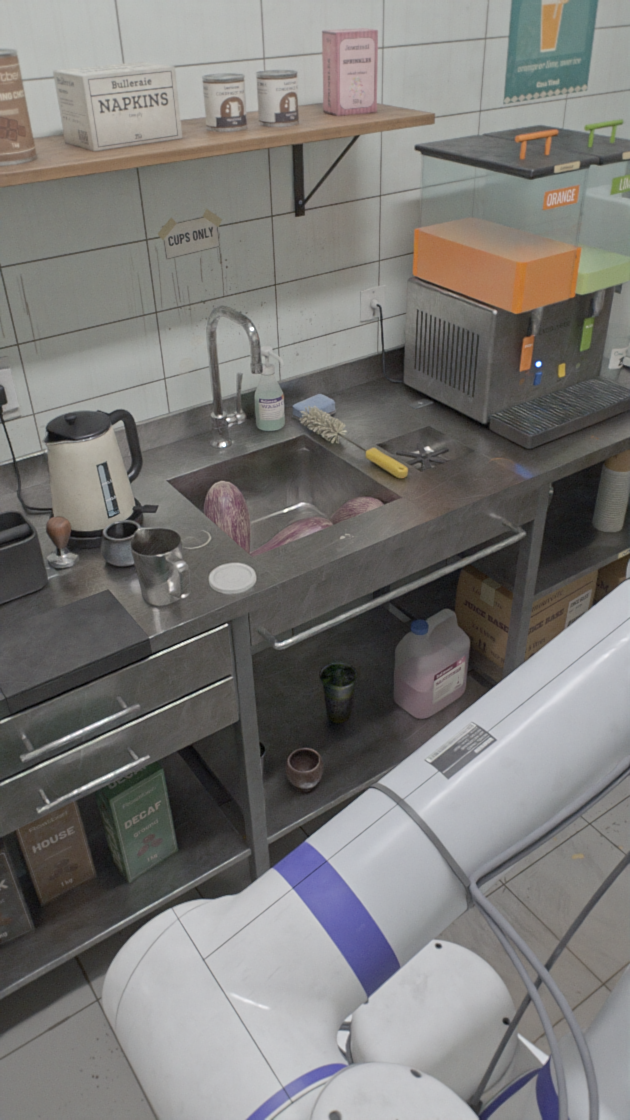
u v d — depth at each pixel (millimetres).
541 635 2401
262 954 507
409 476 1870
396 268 2180
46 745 1374
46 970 1737
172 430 2003
